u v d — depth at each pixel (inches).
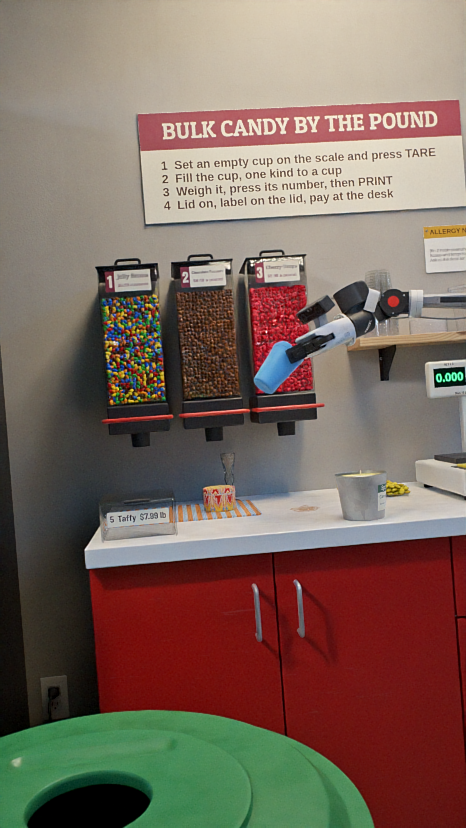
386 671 56.66
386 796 56.68
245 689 55.85
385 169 79.24
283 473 78.74
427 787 56.92
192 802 29.01
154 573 55.31
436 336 74.32
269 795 29.82
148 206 77.35
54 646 76.97
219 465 78.23
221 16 78.14
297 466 78.85
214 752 33.09
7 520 71.75
